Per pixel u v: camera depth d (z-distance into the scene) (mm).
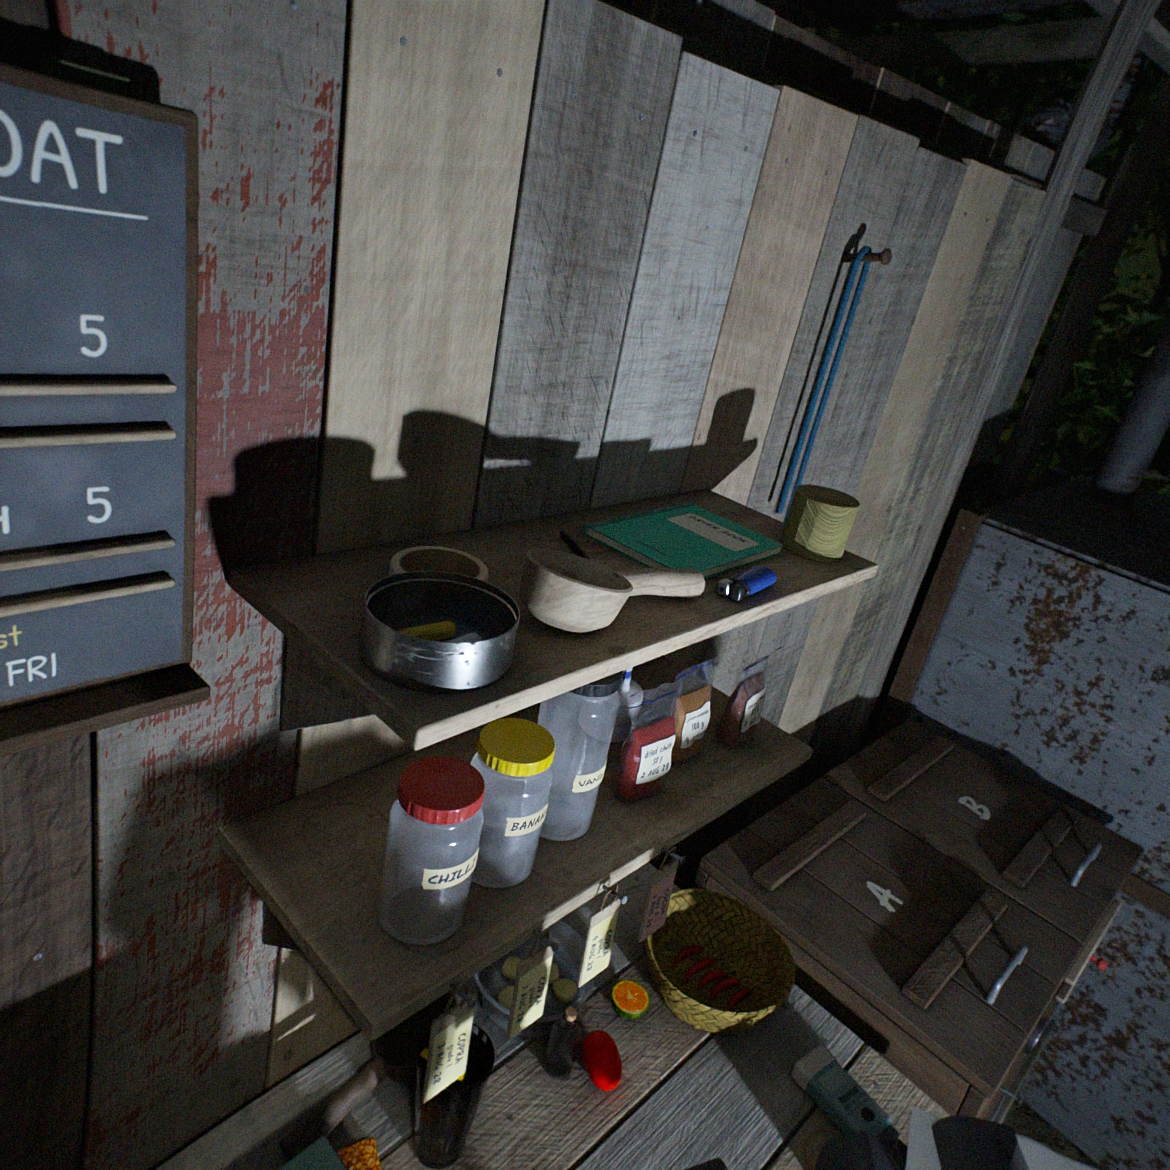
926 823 1818
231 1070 1124
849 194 1312
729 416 1327
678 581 918
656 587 895
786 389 1414
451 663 688
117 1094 1004
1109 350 5164
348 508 892
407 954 839
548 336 993
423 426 917
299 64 692
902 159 1377
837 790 1860
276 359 774
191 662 839
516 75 831
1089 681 2002
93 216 588
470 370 932
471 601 800
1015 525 2097
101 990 926
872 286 1474
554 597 779
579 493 1146
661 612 914
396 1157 1055
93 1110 991
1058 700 2053
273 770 967
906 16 2993
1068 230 2591
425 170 803
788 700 1977
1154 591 1887
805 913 1512
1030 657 2079
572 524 1100
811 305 1364
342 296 794
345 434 854
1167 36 2241
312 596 803
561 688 761
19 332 585
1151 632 1904
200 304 711
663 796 1128
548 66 852
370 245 794
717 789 1165
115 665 727
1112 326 9844
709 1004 1324
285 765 976
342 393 834
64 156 565
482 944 865
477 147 832
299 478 838
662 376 1171
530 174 887
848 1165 800
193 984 1015
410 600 791
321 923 853
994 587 2108
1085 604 1981
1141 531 2274
